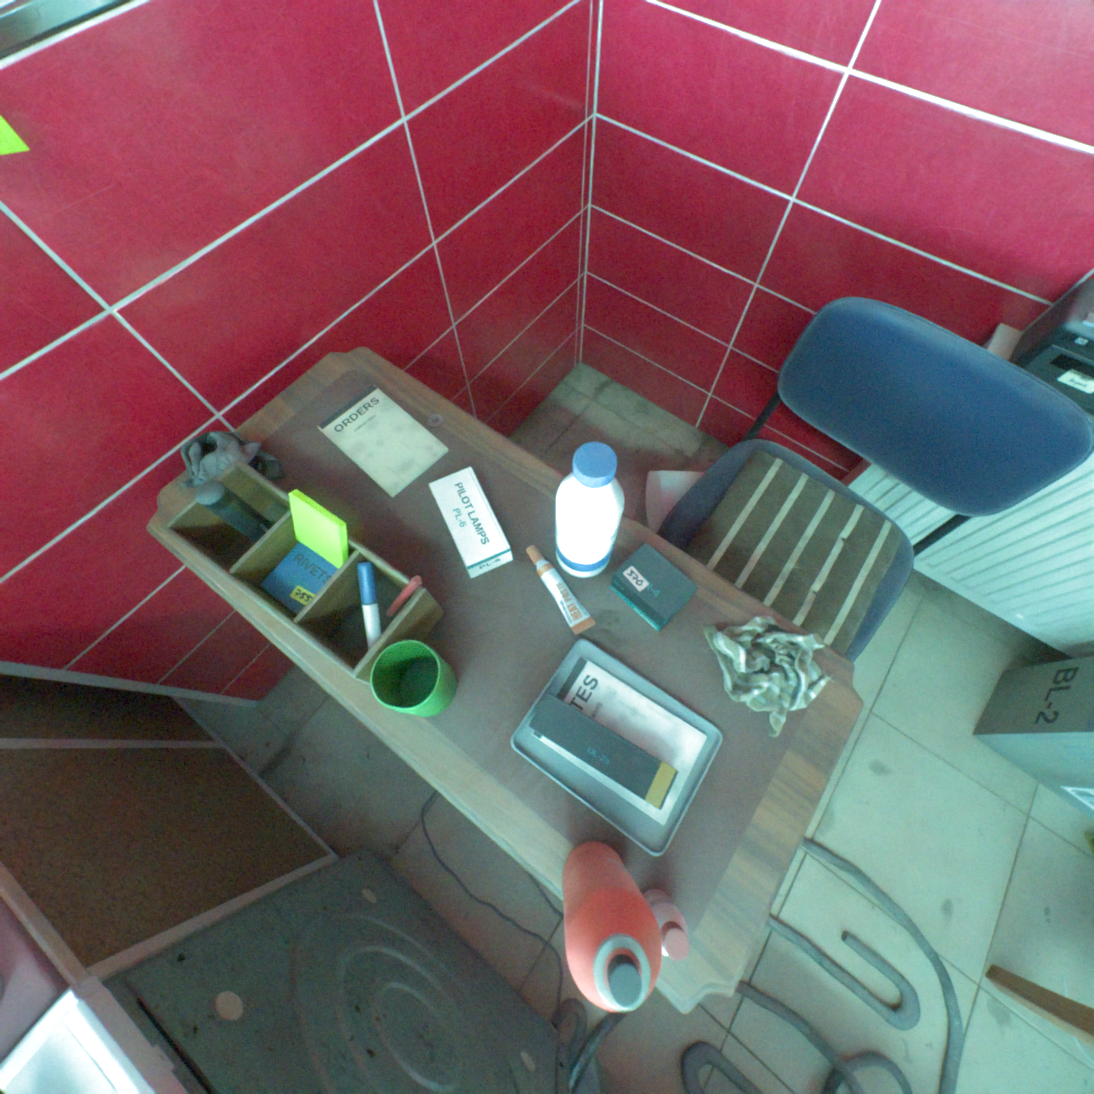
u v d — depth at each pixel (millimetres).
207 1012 563
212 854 845
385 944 895
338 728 1344
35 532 685
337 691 604
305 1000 664
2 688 854
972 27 737
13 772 715
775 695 579
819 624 933
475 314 1197
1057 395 755
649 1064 1077
